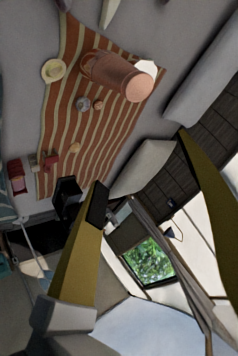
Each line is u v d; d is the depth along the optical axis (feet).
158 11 1.191
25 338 4.230
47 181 2.538
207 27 1.611
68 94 1.520
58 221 8.378
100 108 1.882
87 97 1.701
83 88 1.559
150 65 1.459
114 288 7.006
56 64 1.106
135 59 1.402
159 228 4.771
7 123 1.311
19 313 4.466
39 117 1.546
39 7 0.836
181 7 1.284
